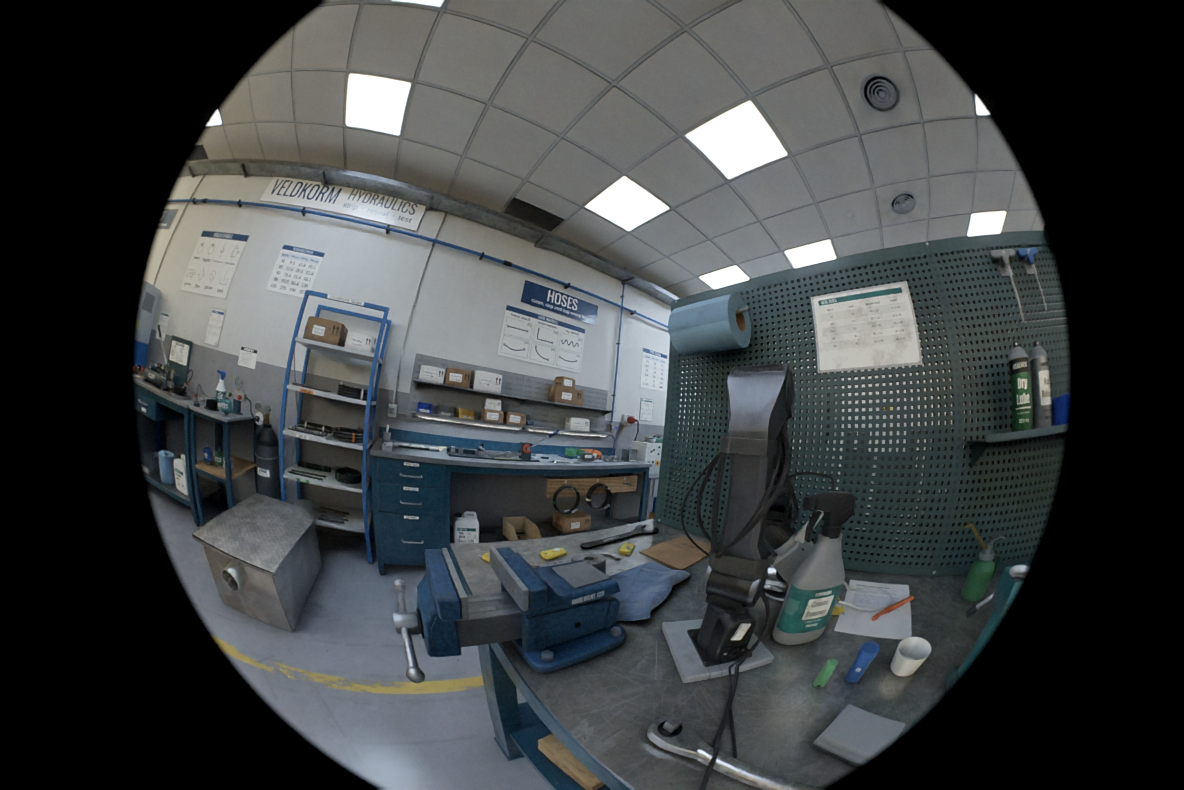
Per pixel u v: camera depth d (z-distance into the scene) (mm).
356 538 1502
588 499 2347
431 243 2108
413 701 410
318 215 1373
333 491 1471
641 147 1653
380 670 488
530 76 1049
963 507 225
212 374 726
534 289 2735
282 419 1036
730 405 341
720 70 880
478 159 1770
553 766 221
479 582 442
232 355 899
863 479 479
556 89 1169
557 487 2245
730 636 248
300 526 815
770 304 800
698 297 1015
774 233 2310
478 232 2388
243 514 524
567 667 253
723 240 2638
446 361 2185
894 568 326
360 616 758
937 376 351
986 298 210
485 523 2269
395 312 1928
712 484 840
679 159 1712
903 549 327
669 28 664
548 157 1806
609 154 1757
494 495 2358
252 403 1045
